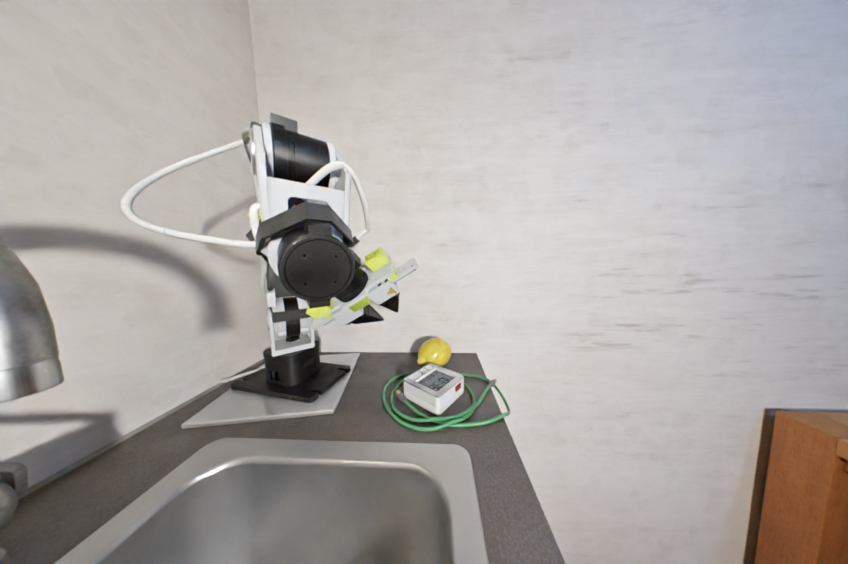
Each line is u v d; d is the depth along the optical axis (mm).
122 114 334
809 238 541
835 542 493
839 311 553
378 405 396
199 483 268
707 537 631
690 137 535
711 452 607
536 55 537
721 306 568
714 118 528
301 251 171
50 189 271
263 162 173
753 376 580
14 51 249
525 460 641
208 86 461
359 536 288
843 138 516
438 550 253
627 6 516
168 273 388
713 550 634
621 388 604
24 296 114
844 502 484
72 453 284
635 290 577
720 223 549
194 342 428
